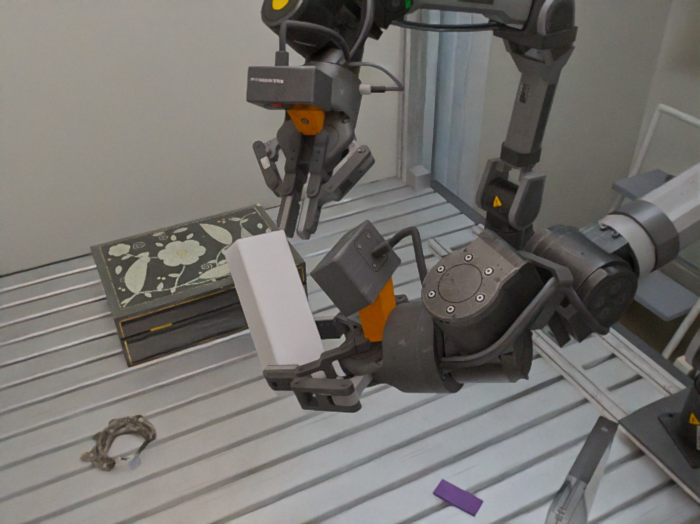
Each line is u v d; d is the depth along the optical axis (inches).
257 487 30.86
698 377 29.61
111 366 37.59
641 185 75.11
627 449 32.34
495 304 17.05
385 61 49.71
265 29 44.29
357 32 26.76
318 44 25.87
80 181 43.99
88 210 45.28
